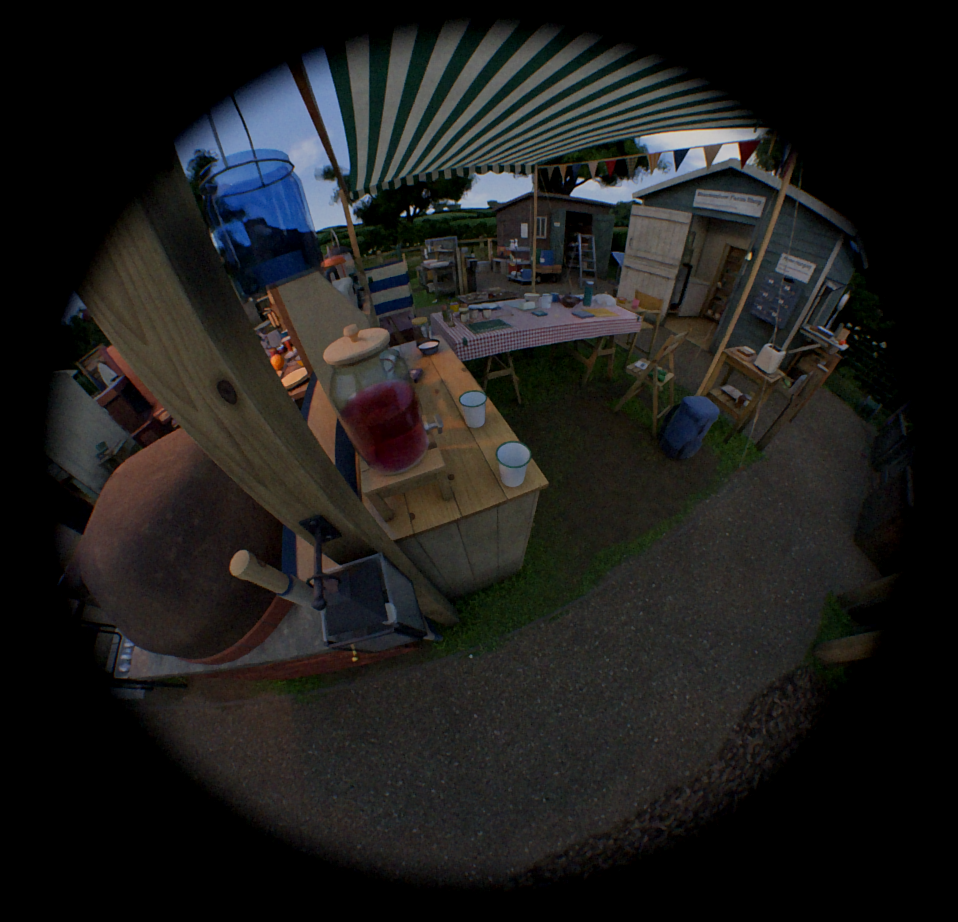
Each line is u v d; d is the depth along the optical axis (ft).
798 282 5.023
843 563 3.013
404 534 1.943
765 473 5.131
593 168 5.290
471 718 2.775
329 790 1.879
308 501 0.810
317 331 1.578
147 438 2.518
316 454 0.863
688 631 3.200
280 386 0.683
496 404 7.486
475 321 5.964
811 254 4.173
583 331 6.065
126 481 0.929
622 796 1.752
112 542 0.742
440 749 2.459
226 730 2.150
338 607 0.842
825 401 7.505
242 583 1.287
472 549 2.699
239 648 1.285
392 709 2.844
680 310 13.496
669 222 8.423
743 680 2.399
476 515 2.188
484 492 2.170
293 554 1.075
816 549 3.453
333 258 2.010
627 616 3.589
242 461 0.592
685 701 2.473
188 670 1.161
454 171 6.768
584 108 2.341
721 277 11.981
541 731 2.579
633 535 4.575
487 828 1.657
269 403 0.596
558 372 8.631
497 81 1.706
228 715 2.333
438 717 2.788
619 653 3.209
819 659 2.050
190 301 0.302
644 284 11.518
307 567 1.153
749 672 2.447
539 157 5.892
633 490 5.271
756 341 7.651
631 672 2.972
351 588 0.888
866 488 4.068
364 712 2.778
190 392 0.404
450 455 2.470
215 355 0.392
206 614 1.052
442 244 14.806
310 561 1.216
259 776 1.790
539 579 4.222
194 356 0.365
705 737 2.019
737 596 3.364
